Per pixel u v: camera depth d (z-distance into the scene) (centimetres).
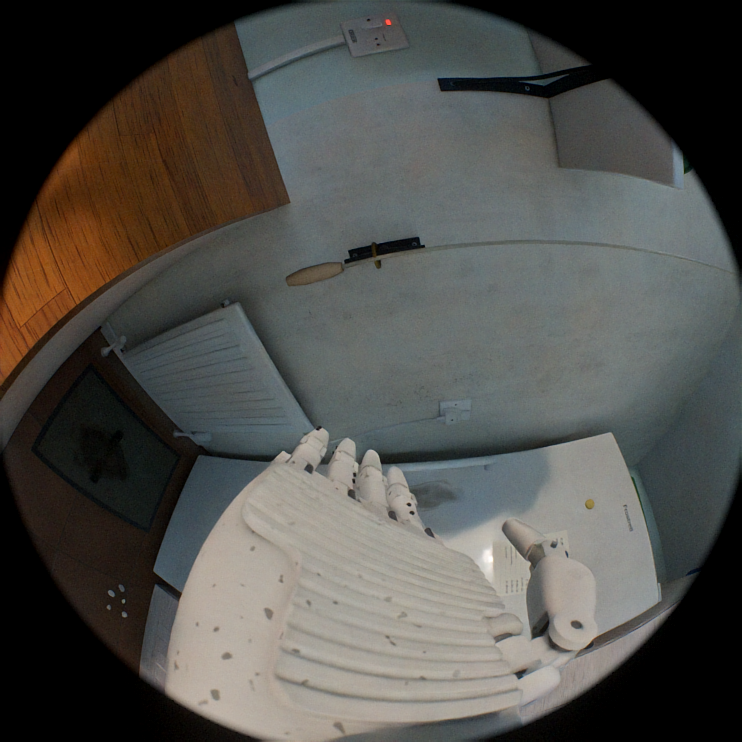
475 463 60.8
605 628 18.4
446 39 11.2
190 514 70.3
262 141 23.5
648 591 18.0
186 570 52.5
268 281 43.5
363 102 21.3
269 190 26.9
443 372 55.2
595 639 21.8
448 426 68.8
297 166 28.9
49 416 30.9
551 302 39.9
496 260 36.7
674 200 15.2
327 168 29.2
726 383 26.4
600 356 46.0
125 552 45.2
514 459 63.3
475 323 45.8
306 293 45.0
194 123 11.7
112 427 56.3
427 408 64.1
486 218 32.1
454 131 23.3
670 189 14.3
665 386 47.9
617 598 22.6
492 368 52.9
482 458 60.9
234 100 15.5
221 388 56.9
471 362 52.4
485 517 53.9
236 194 20.5
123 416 61.9
